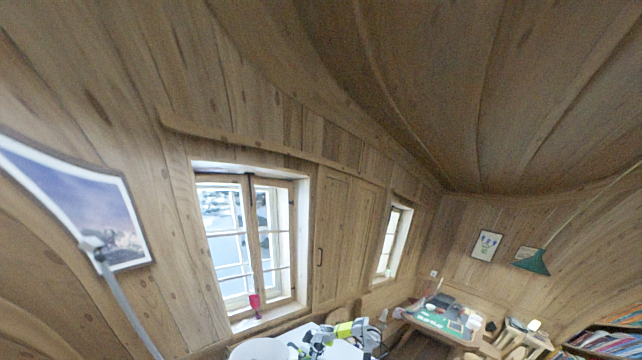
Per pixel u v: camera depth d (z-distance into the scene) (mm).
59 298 452
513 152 952
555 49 586
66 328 497
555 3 518
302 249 1169
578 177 1245
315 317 1622
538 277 1758
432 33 507
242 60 458
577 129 856
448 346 2770
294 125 650
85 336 555
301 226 1077
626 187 1284
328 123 731
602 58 626
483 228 1994
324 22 485
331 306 1608
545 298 1783
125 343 691
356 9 461
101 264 330
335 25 488
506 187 1431
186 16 392
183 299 792
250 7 437
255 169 706
